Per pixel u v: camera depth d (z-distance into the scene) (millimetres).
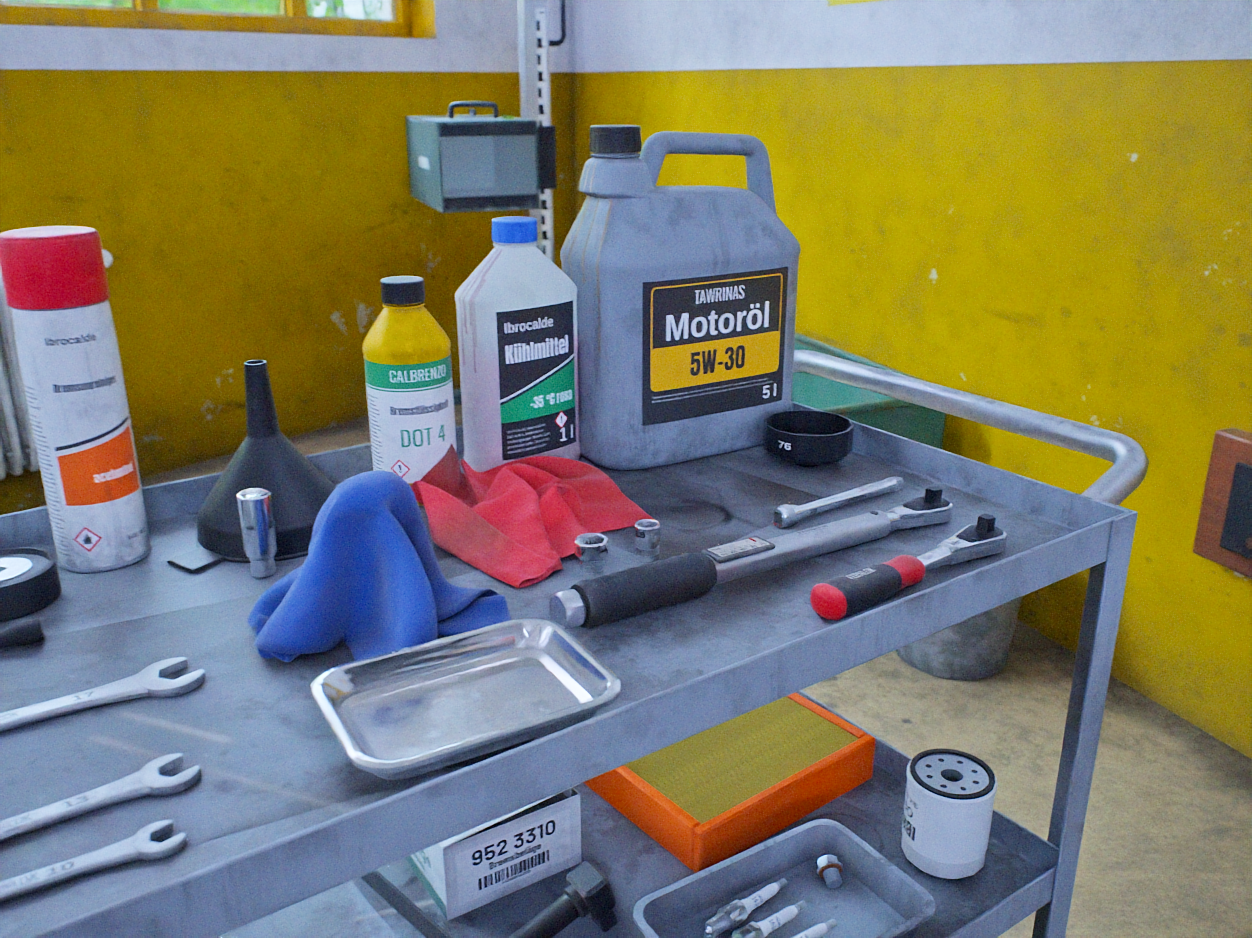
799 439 967
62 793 547
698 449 1016
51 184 3041
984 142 2415
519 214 4458
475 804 524
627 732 571
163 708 621
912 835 946
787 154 3144
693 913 899
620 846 989
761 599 749
